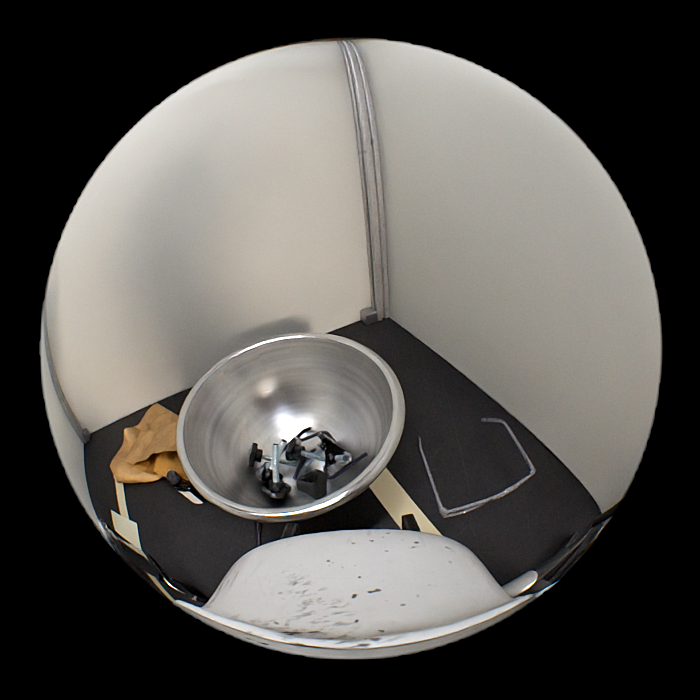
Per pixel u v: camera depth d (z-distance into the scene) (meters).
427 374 0.480
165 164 0.259
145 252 0.330
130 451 0.331
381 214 0.491
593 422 0.218
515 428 0.358
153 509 0.268
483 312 0.375
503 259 0.303
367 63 0.236
